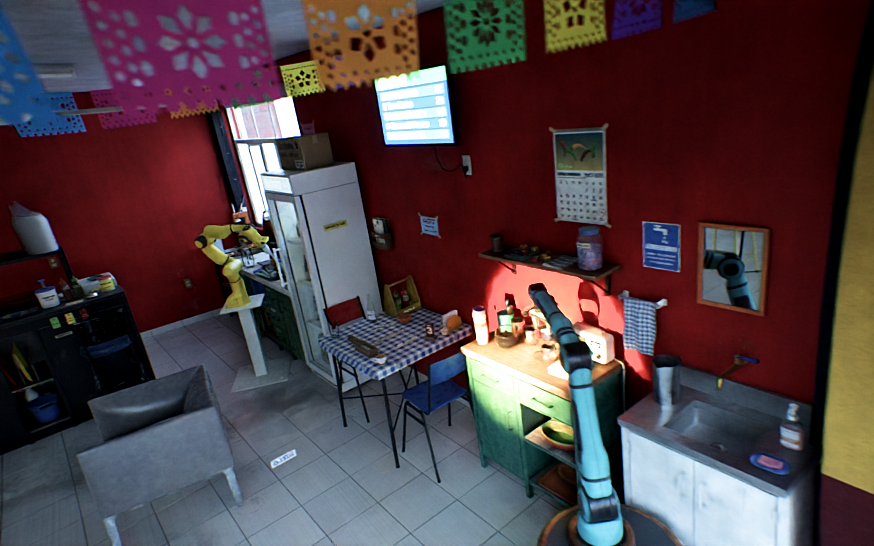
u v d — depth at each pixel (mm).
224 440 3286
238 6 904
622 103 2376
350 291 4398
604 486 2143
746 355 2301
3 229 5567
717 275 2277
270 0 2210
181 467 3208
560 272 2681
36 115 745
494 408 3155
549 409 2773
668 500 2351
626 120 2385
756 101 1980
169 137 6181
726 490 2114
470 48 1254
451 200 3502
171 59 849
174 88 857
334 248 4238
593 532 2176
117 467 3048
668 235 2396
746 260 2168
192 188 6412
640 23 1696
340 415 4270
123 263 6177
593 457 2128
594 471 2130
